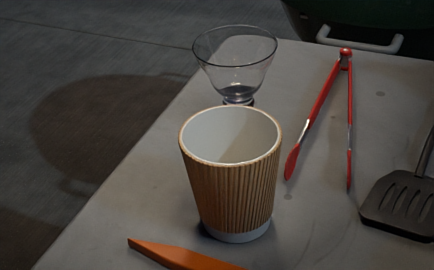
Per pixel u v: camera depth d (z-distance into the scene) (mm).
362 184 801
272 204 744
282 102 958
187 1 2953
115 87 2431
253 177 695
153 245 739
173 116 959
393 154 839
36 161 2120
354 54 1044
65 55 2669
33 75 2566
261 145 766
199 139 771
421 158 808
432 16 1180
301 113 932
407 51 1246
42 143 2196
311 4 1268
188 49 2613
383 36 1232
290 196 797
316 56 1051
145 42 2698
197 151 771
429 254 702
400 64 1006
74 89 2450
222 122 777
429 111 904
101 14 2939
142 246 741
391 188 790
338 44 1203
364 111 920
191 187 751
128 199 824
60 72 2563
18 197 1985
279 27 2668
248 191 702
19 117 2337
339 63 1009
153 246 738
